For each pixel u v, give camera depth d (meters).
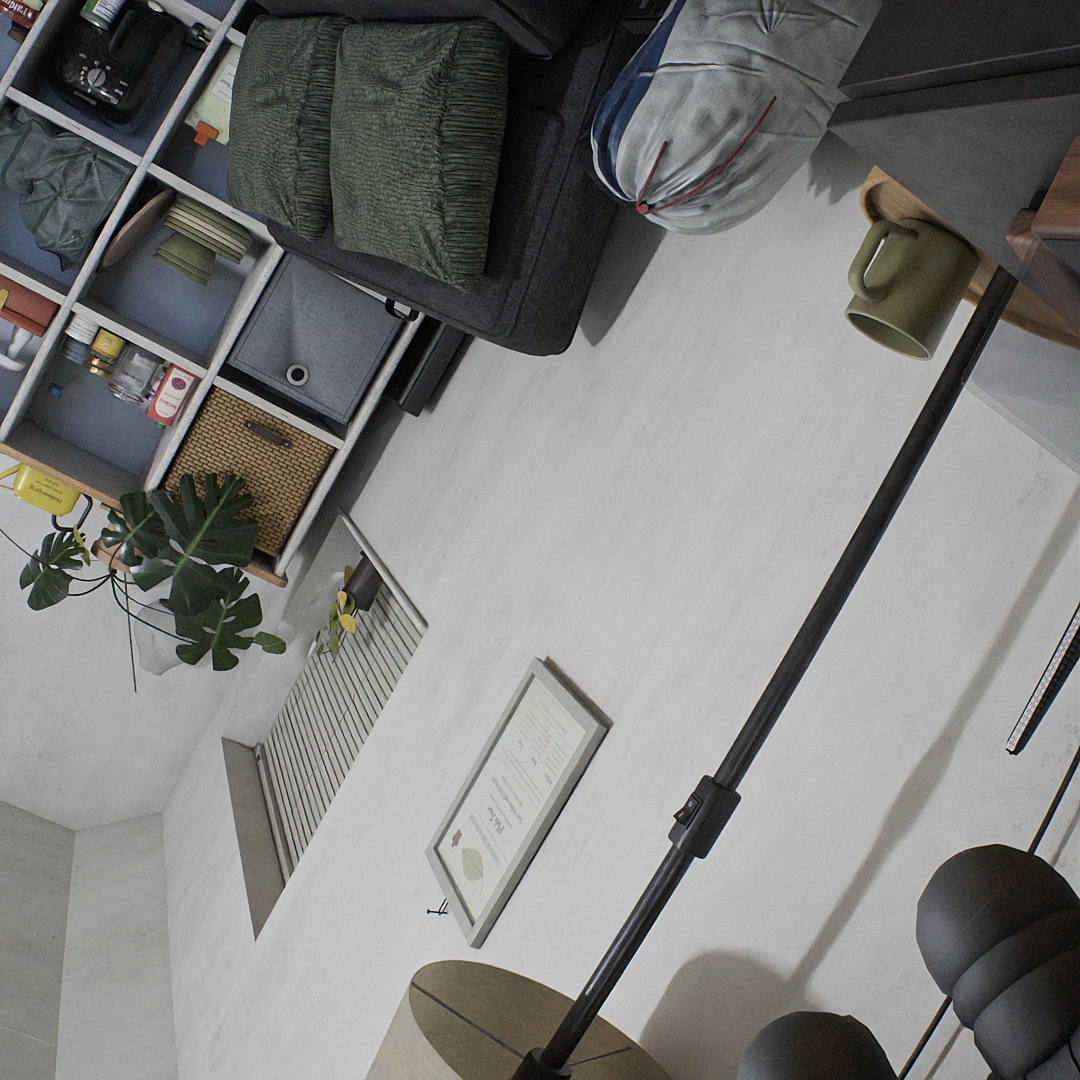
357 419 2.827
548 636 1.687
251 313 2.721
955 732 0.948
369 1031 1.594
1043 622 0.917
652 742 1.334
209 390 2.814
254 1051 1.919
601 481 1.772
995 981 0.089
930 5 0.596
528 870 1.435
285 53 2.090
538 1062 0.939
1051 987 0.086
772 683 0.927
